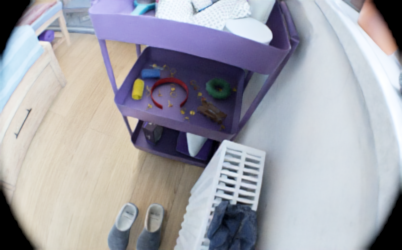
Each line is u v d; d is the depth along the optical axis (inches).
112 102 40.53
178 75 27.10
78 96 39.84
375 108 3.32
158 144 34.20
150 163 35.45
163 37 11.62
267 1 11.48
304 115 10.04
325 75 8.42
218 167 10.24
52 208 26.38
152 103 24.19
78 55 46.42
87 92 40.77
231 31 11.40
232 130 23.32
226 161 10.89
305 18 11.98
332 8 5.87
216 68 27.29
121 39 12.28
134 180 33.30
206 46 11.67
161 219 28.76
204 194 11.73
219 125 24.09
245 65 12.36
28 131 29.54
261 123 18.14
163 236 29.05
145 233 26.47
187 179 35.09
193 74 27.60
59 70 36.12
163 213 29.63
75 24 54.16
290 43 11.42
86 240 25.33
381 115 3.04
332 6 5.93
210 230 8.00
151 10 15.11
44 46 27.80
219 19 11.11
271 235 8.77
